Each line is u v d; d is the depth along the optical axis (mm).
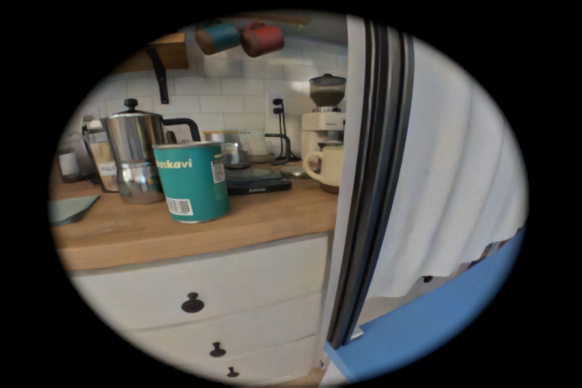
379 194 124
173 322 289
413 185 211
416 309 264
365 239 138
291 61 699
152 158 299
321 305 438
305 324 416
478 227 320
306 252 320
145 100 598
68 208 277
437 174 205
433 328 227
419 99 166
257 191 355
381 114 105
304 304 380
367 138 119
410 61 94
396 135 113
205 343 336
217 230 230
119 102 570
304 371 565
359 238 142
